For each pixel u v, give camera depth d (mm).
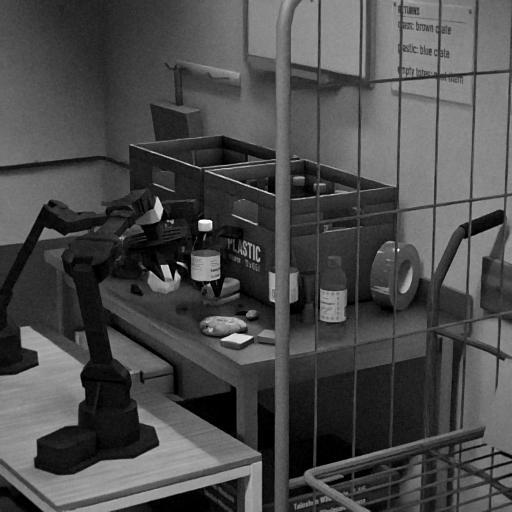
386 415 3492
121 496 2661
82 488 2661
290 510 3145
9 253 4683
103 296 3481
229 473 2800
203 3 4042
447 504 3311
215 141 3898
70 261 2679
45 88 4619
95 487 2667
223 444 2883
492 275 3020
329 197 3135
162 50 4313
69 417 3026
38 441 2750
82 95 4695
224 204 3340
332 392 3703
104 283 3410
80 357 3420
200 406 3877
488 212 3037
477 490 3200
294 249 3117
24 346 3500
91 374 2834
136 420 2863
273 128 3789
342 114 3486
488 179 3022
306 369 2959
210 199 3399
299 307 3160
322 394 3749
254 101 3859
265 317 3141
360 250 3214
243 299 3280
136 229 3445
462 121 3073
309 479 2163
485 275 3042
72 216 3264
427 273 3263
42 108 4630
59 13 4584
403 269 3228
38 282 4764
